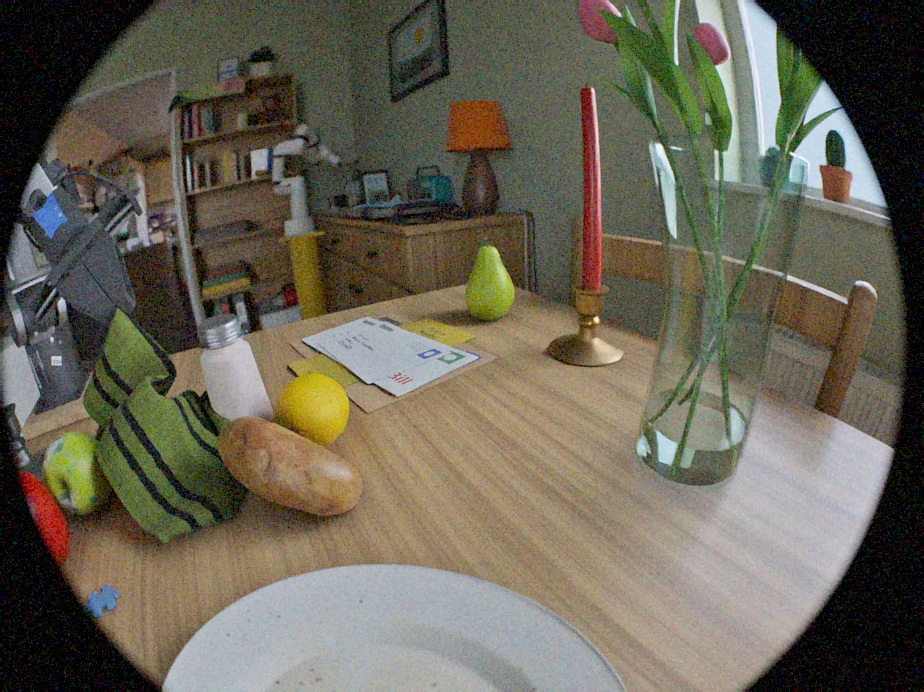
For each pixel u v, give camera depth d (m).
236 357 0.284
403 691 0.125
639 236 0.935
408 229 1.078
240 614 0.145
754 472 0.232
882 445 0.201
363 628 0.153
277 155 1.676
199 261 2.345
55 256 0.206
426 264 1.153
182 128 1.839
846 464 0.203
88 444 0.206
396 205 1.320
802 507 0.185
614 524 0.218
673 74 0.138
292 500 0.218
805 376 0.529
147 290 1.896
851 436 0.230
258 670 0.122
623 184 0.929
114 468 0.197
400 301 0.669
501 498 0.252
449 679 0.131
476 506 0.247
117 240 2.795
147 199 5.216
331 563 0.204
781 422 0.278
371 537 0.224
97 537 0.185
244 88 1.866
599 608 0.165
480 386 0.393
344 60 2.363
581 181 1.052
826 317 0.296
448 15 1.302
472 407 0.359
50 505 0.153
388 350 0.473
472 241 1.204
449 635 0.149
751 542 0.176
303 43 2.161
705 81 0.208
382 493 0.262
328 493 0.222
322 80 2.352
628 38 0.133
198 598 0.164
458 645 0.145
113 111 2.894
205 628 0.131
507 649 0.139
